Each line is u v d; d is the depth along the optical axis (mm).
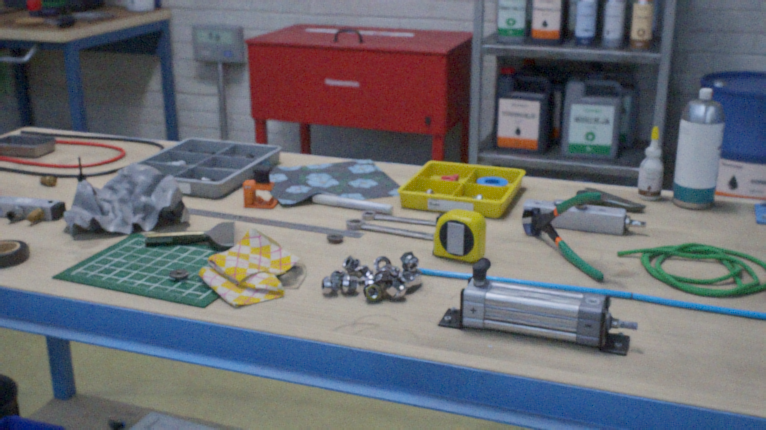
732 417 878
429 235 1321
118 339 1114
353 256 1261
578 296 1019
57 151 1785
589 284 1168
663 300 1105
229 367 1047
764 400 900
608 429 923
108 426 2001
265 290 1150
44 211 1399
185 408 2518
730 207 1451
